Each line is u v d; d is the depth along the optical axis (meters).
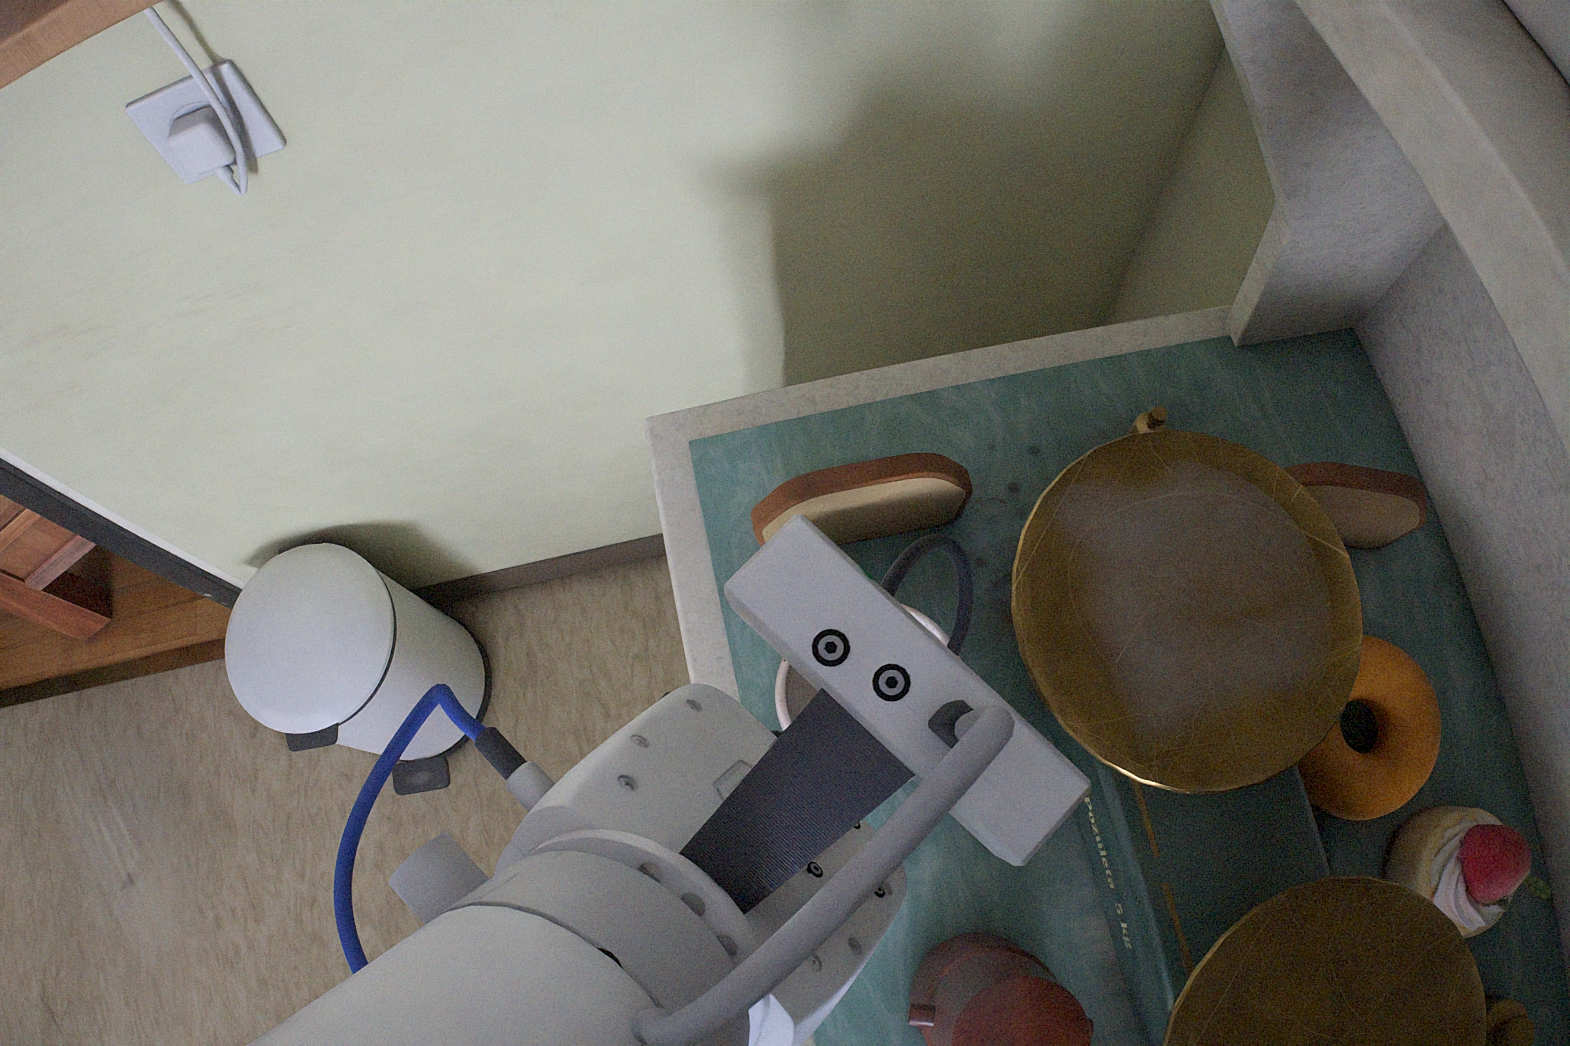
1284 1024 0.311
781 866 0.207
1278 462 0.514
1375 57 0.137
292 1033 0.123
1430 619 0.476
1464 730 0.453
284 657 1.008
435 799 1.327
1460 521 0.478
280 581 1.047
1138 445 0.392
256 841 1.312
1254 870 0.375
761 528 0.460
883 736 0.191
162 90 0.450
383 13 0.463
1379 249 0.449
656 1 0.509
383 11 0.462
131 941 1.257
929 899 0.446
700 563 0.514
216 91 0.466
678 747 0.256
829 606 0.197
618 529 1.315
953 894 0.446
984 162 0.722
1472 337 0.432
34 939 1.255
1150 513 0.386
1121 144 0.724
